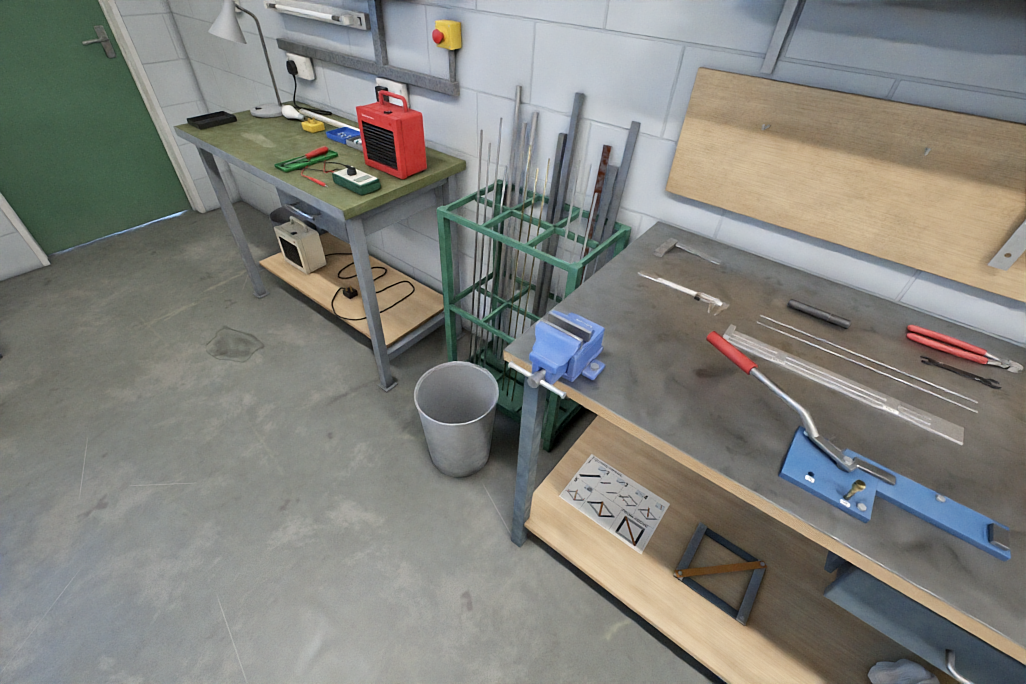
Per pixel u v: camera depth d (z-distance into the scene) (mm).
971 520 681
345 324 2353
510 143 1589
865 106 954
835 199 1068
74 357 2115
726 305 1074
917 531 678
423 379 1616
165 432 1827
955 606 602
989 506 712
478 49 1480
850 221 1071
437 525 1581
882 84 935
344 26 1802
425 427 1562
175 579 1425
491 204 1536
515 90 1471
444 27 1458
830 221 1096
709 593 1292
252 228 3046
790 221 1150
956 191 933
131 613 1352
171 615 1351
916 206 984
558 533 1412
